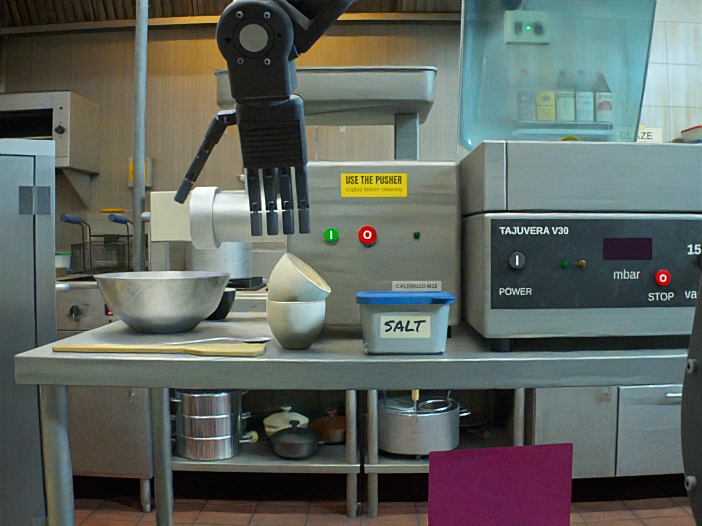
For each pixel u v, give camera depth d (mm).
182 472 3106
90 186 3250
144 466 2572
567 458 1424
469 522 1403
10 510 1484
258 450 2776
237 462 2618
